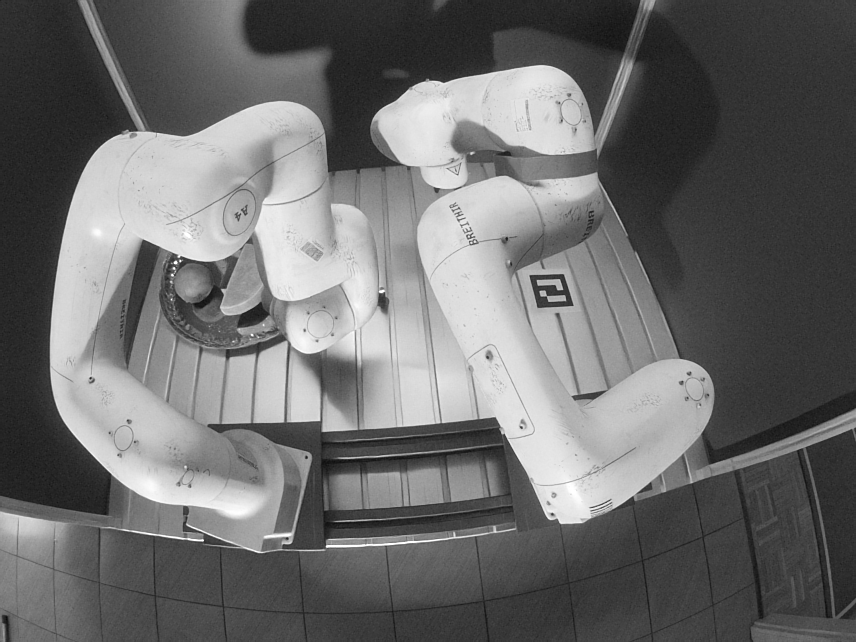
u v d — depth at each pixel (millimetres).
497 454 539
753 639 845
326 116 704
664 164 591
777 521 1098
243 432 428
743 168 408
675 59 483
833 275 286
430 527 452
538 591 1069
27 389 345
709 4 361
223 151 201
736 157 416
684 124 512
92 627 861
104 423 222
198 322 638
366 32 557
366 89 662
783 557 1011
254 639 955
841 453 1200
